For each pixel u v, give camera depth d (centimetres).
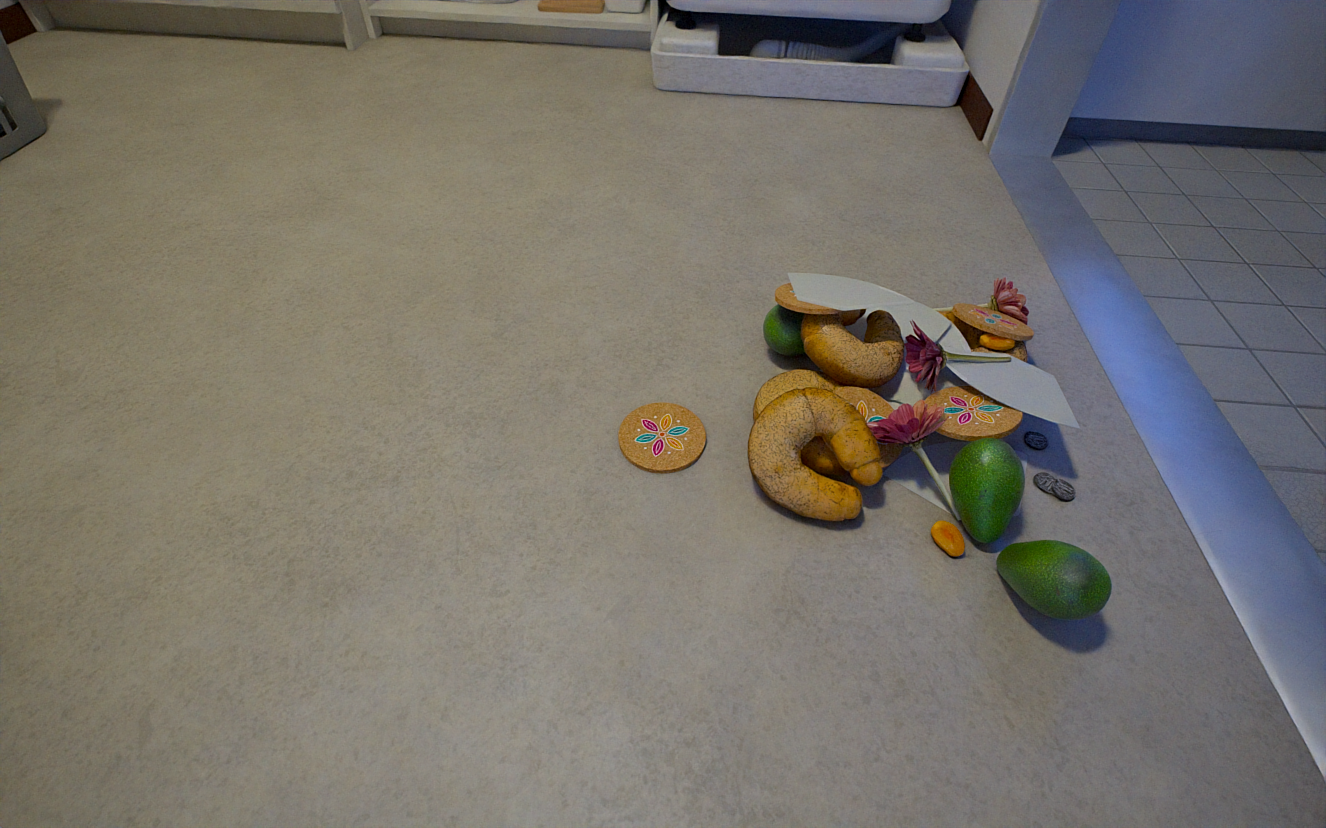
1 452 68.5
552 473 68.3
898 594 59.7
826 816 47.5
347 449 69.9
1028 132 117.8
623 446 70.2
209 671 53.6
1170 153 123.6
